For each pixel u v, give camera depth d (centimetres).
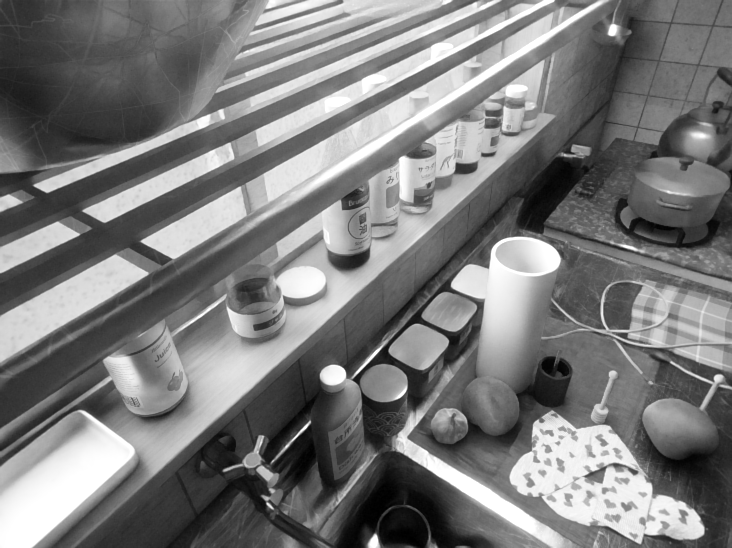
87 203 14.8
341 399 66.7
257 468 53.2
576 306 103.5
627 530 68.6
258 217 12.8
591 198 135.1
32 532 45.9
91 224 14.4
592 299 104.9
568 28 25.9
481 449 79.0
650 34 149.8
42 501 48.1
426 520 78.9
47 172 16.3
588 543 67.8
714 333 96.1
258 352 61.9
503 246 77.8
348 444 71.5
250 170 15.5
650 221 117.7
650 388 86.8
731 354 91.9
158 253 13.1
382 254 76.7
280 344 62.8
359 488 77.5
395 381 78.7
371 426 80.9
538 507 71.6
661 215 115.0
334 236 70.5
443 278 97.5
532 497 72.8
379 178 73.2
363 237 71.2
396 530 84.6
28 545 45.0
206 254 11.7
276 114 19.4
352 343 80.5
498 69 21.2
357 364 81.3
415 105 75.2
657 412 75.9
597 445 78.4
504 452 78.3
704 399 84.8
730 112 125.4
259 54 24.9
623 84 160.3
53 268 11.8
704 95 149.7
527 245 78.2
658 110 158.3
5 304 11.1
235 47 16.0
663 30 147.6
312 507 73.0
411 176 80.7
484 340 83.2
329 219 69.2
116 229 12.7
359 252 72.2
